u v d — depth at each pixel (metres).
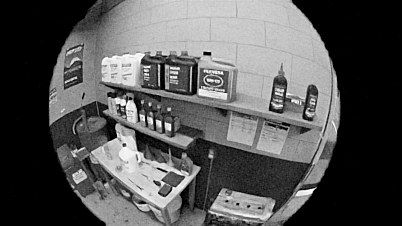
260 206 0.823
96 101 2.227
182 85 0.932
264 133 1.065
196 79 0.943
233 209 0.821
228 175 1.350
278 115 0.704
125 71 1.167
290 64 0.820
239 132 1.166
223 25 0.960
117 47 1.566
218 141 1.287
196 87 0.965
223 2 0.881
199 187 1.603
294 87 0.853
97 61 1.904
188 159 1.282
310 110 0.613
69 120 1.711
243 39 0.931
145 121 1.263
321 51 0.604
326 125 0.705
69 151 1.404
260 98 0.966
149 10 1.196
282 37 0.780
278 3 0.657
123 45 1.503
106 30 1.613
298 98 0.753
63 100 1.531
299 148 0.935
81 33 1.458
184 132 1.252
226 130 1.219
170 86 0.978
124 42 1.482
